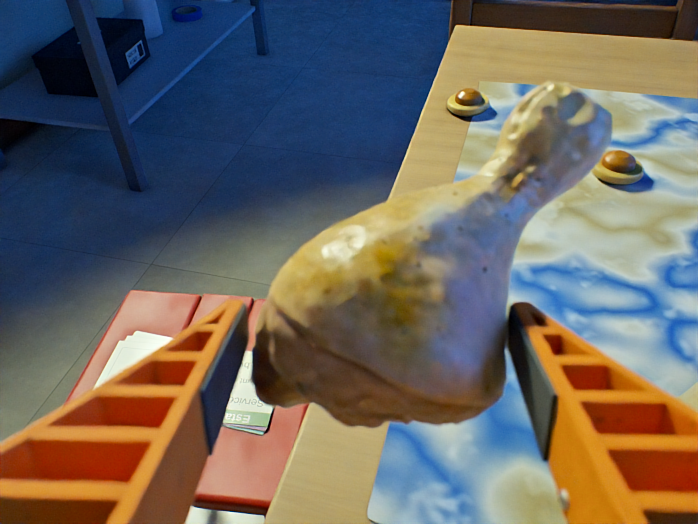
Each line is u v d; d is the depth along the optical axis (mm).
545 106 148
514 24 1026
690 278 363
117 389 112
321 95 2193
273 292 138
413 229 133
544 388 115
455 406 126
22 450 98
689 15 956
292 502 266
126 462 100
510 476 271
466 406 128
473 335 126
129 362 706
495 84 564
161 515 93
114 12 2406
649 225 401
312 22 2738
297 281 133
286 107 2131
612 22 993
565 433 105
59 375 1265
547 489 266
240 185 1774
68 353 1310
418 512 260
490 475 272
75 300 1432
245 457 614
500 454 280
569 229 401
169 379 124
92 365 709
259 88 2250
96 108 1737
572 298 353
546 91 150
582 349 125
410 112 2077
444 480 271
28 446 99
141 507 85
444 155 476
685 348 323
